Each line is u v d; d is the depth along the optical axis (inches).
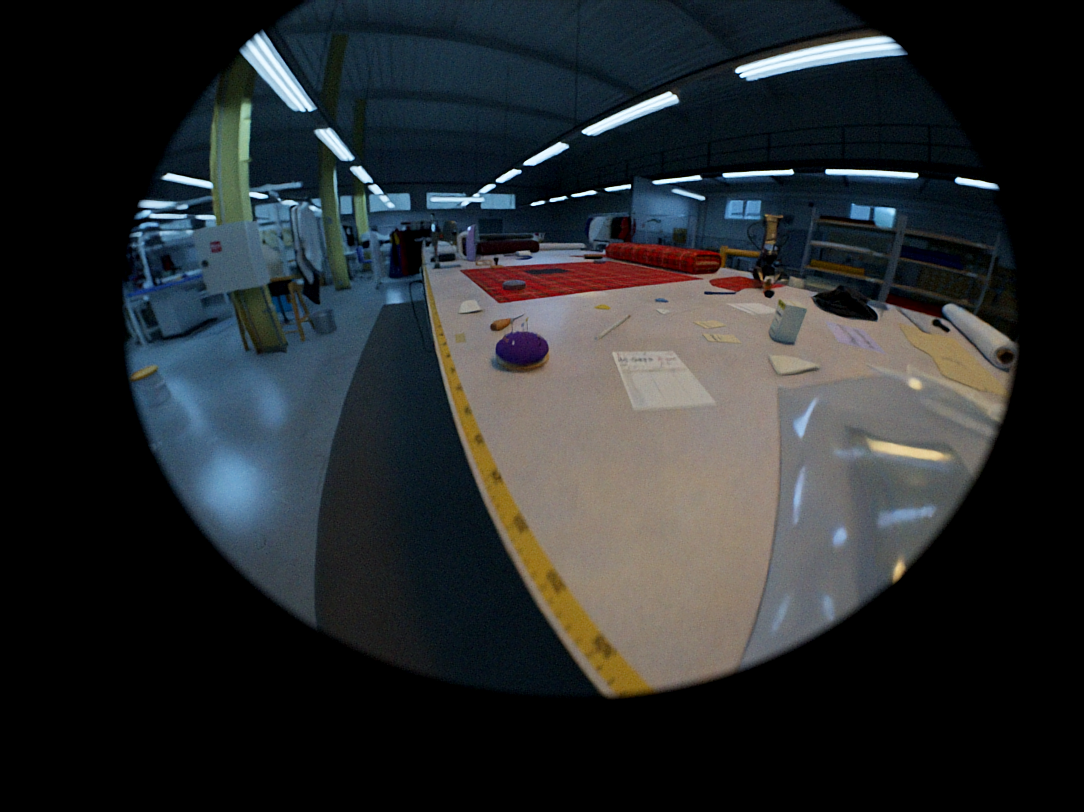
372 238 161.62
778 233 235.93
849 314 24.38
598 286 35.14
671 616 2.95
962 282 94.08
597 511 6.00
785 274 35.91
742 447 8.05
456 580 19.54
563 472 7.42
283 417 40.85
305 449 34.56
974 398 5.75
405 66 165.67
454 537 25.57
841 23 61.63
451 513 29.31
